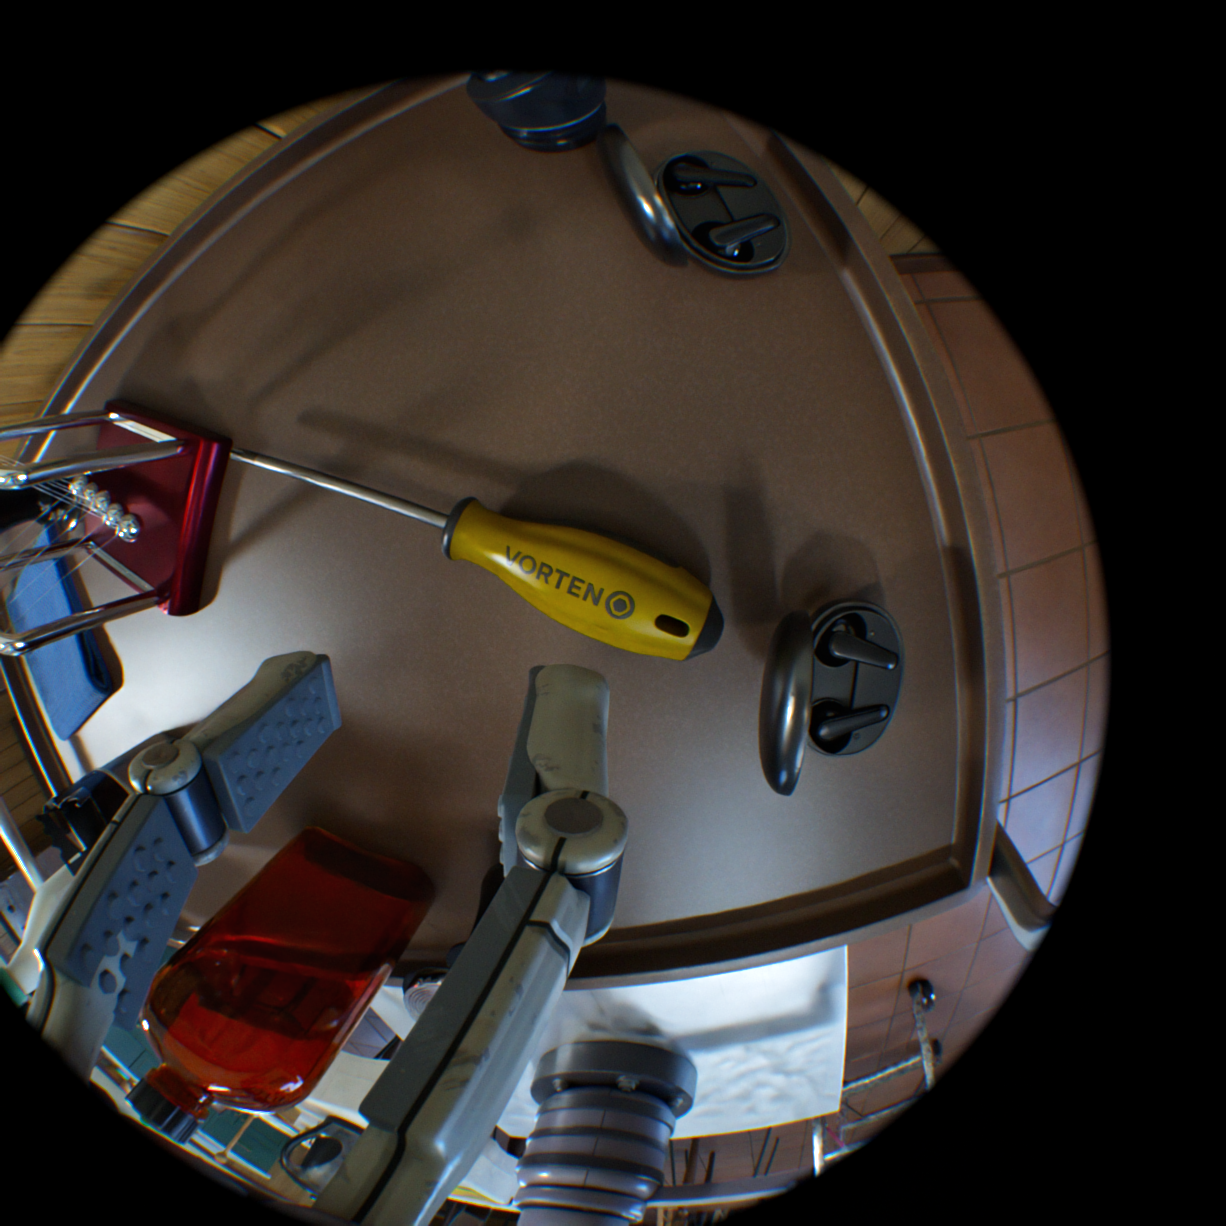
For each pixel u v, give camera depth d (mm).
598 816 55
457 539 190
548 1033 509
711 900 244
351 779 282
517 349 187
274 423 226
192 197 190
